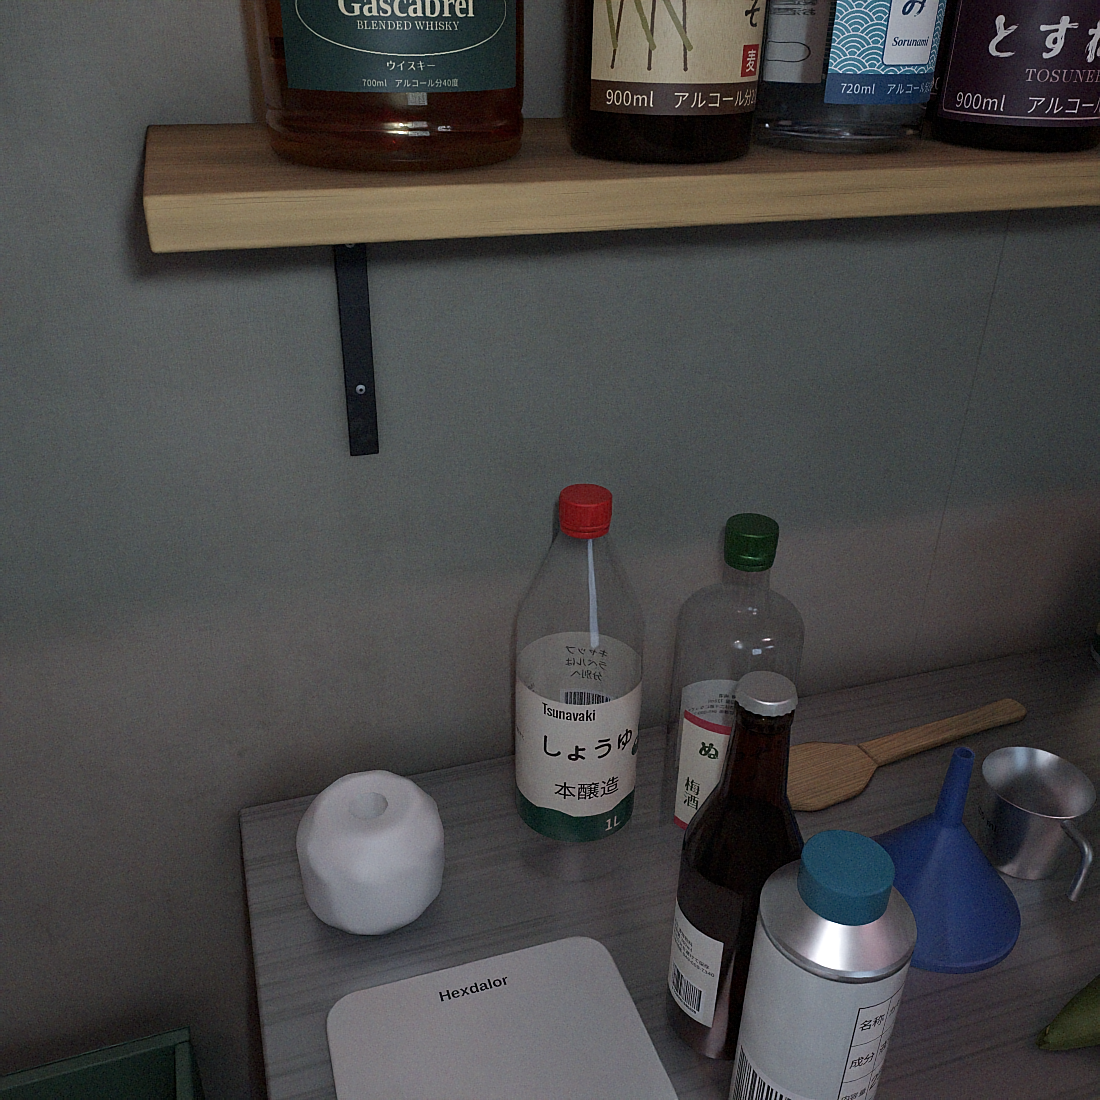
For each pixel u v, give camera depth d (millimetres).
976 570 886
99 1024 810
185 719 709
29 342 569
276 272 593
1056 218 746
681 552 778
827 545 820
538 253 637
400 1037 569
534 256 637
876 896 431
